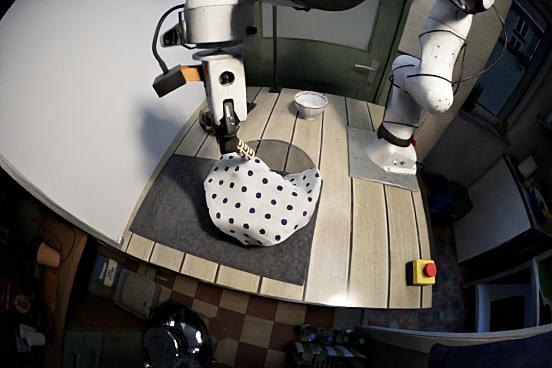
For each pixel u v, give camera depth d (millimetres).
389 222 551
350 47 742
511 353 107
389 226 545
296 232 529
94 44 188
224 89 198
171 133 684
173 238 511
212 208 396
